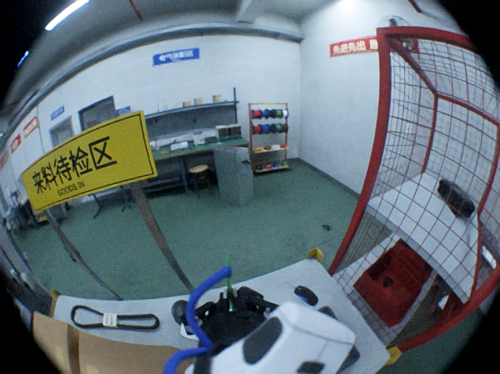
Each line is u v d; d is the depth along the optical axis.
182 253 1.637
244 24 1.916
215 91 2.643
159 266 1.454
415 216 0.379
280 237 1.832
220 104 2.799
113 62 1.582
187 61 2.176
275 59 2.632
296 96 3.182
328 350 0.054
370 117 1.813
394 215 0.403
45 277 0.695
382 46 0.220
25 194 1.253
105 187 0.207
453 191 0.344
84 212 2.246
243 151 2.076
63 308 0.193
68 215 2.103
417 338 0.173
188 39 1.941
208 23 1.733
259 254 1.632
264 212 2.260
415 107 1.092
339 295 0.392
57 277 0.846
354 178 2.419
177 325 0.325
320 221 2.024
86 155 0.169
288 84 2.992
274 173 3.386
